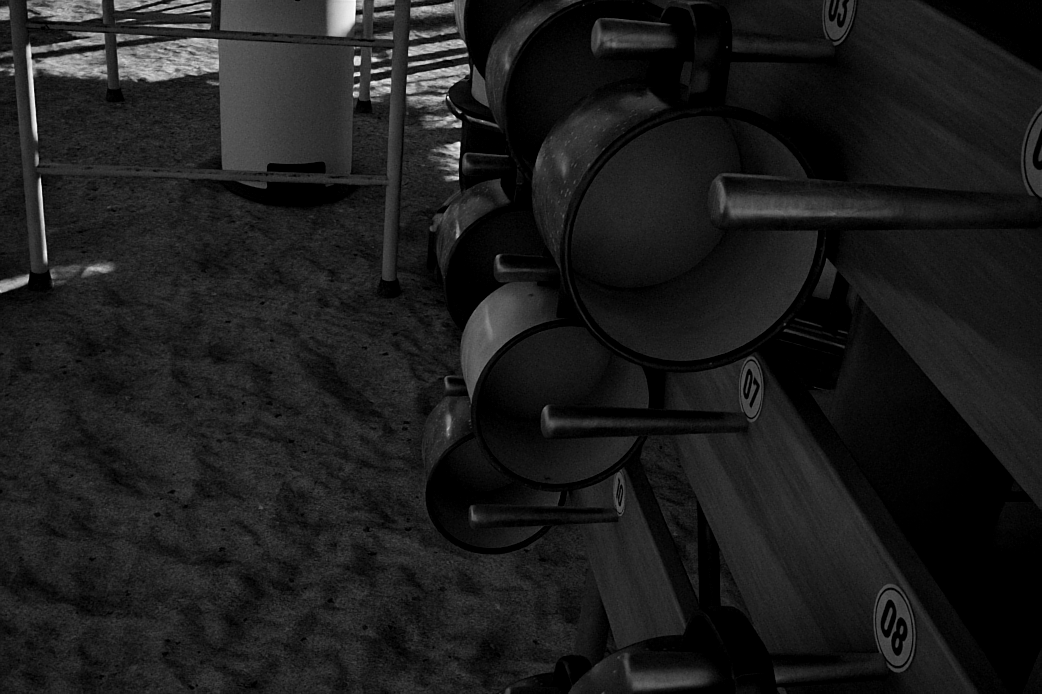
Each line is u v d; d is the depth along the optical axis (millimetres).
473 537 802
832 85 412
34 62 2952
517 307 607
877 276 379
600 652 984
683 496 1647
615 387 648
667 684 355
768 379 464
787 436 446
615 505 677
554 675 578
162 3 3515
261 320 1955
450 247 706
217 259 2129
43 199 2275
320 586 1421
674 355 420
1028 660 650
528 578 1469
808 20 432
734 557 497
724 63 388
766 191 281
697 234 479
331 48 2282
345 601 1403
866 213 286
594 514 670
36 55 3000
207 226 2242
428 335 1965
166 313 1946
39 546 1435
